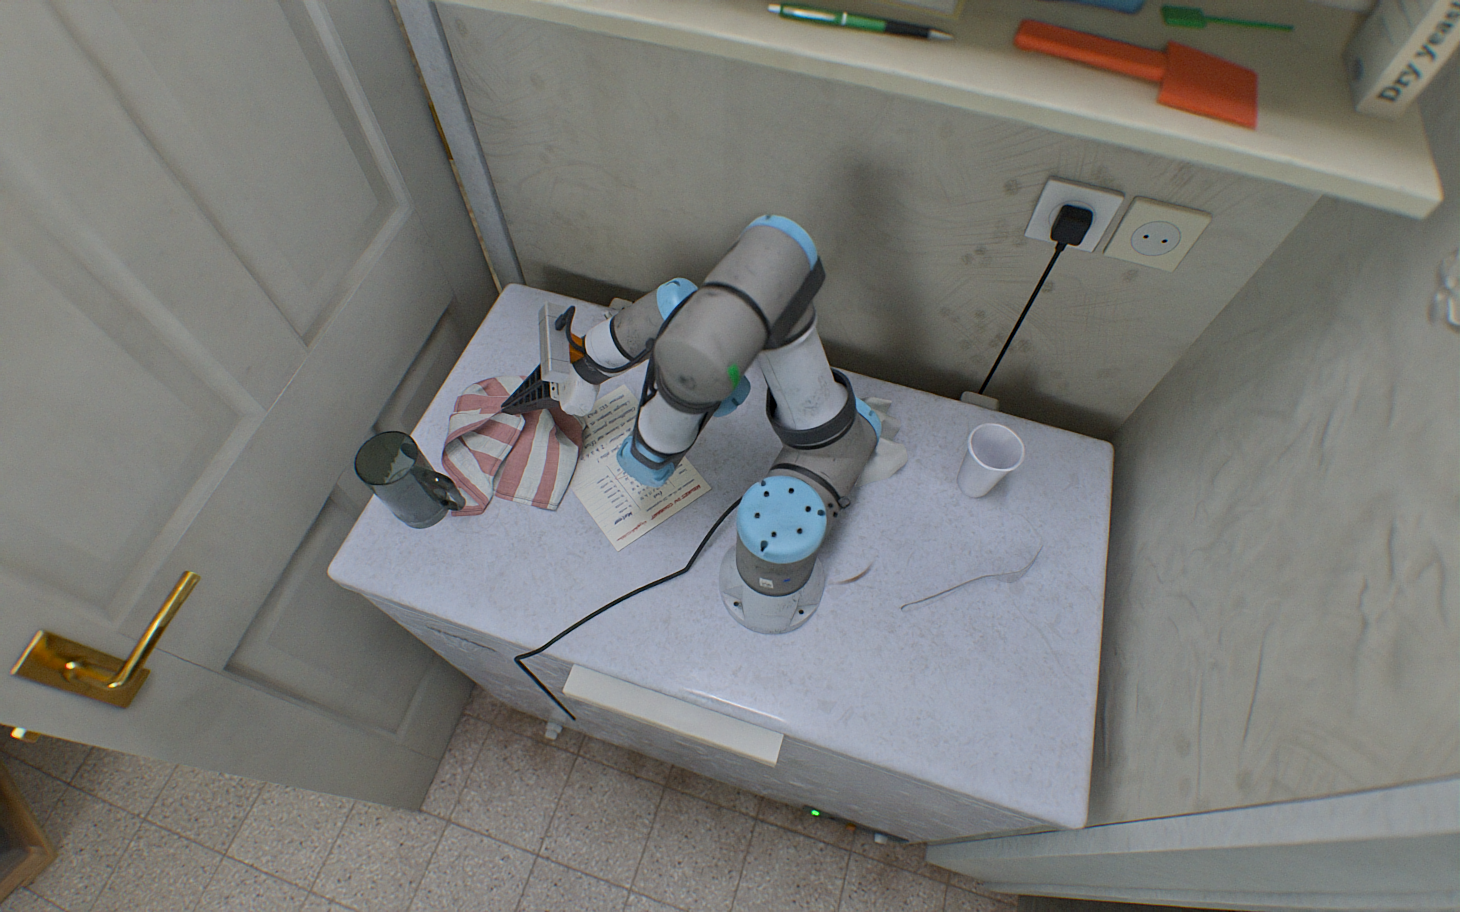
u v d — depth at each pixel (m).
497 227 1.160
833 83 0.798
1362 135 0.506
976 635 0.885
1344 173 0.485
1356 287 0.637
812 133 0.860
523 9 0.573
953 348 1.094
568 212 1.102
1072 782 0.804
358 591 0.922
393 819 1.530
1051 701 0.848
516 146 1.020
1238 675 0.653
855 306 1.084
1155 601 0.850
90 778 1.548
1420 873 0.499
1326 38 0.567
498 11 0.581
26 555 0.624
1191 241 0.809
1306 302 0.709
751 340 0.603
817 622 0.888
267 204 0.781
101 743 0.734
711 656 0.865
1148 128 0.503
